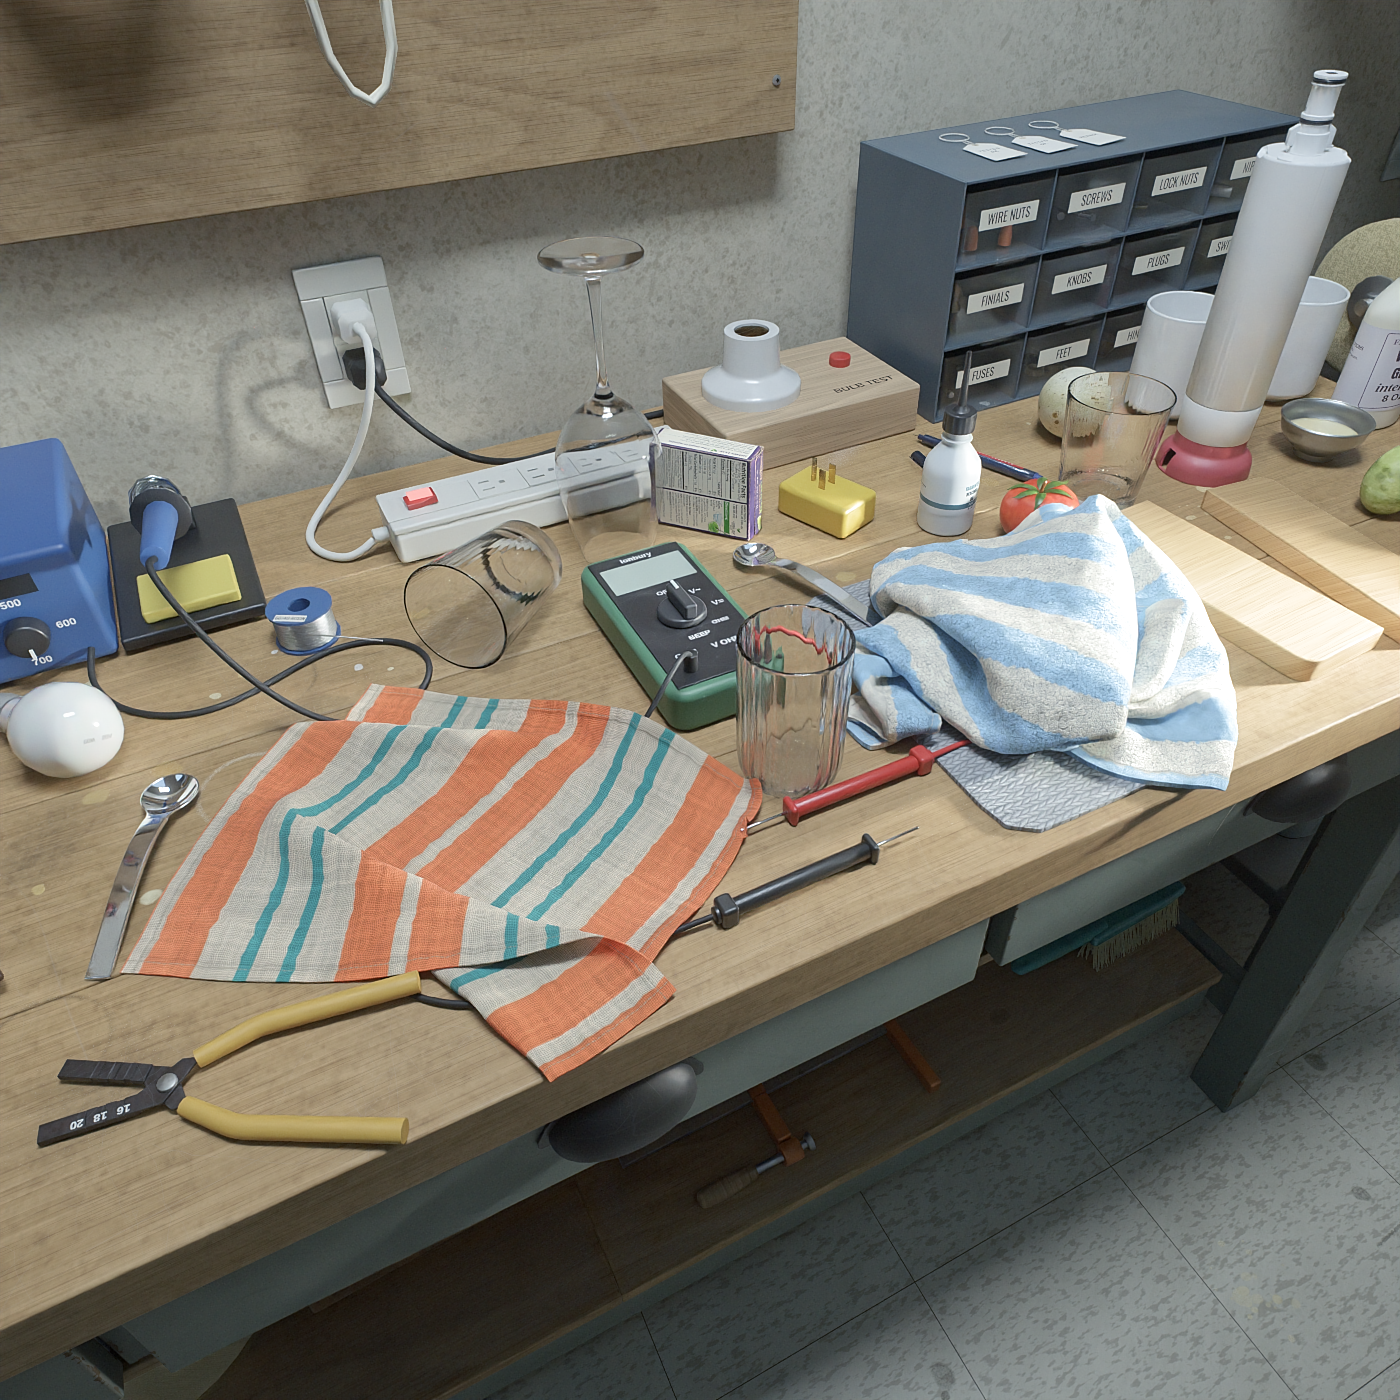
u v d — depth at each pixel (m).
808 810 0.598
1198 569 0.754
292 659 0.727
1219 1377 1.165
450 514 0.803
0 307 0.745
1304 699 0.672
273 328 0.832
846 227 1.010
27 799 0.629
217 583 0.757
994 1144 1.366
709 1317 1.219
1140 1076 1.434
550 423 0.989
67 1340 0.434
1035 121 0.977
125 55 0.672
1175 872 0.772
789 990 0.539
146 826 0.591
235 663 0.639
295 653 0.728
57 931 0.554
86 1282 0.422
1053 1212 1.300
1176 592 0.699
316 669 0.718
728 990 0.517
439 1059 0.492
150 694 0.701
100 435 0.821
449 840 0.594
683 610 0.683
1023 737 0.605
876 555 0.810
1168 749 0.624
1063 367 1.059
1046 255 1.041
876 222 0.959
